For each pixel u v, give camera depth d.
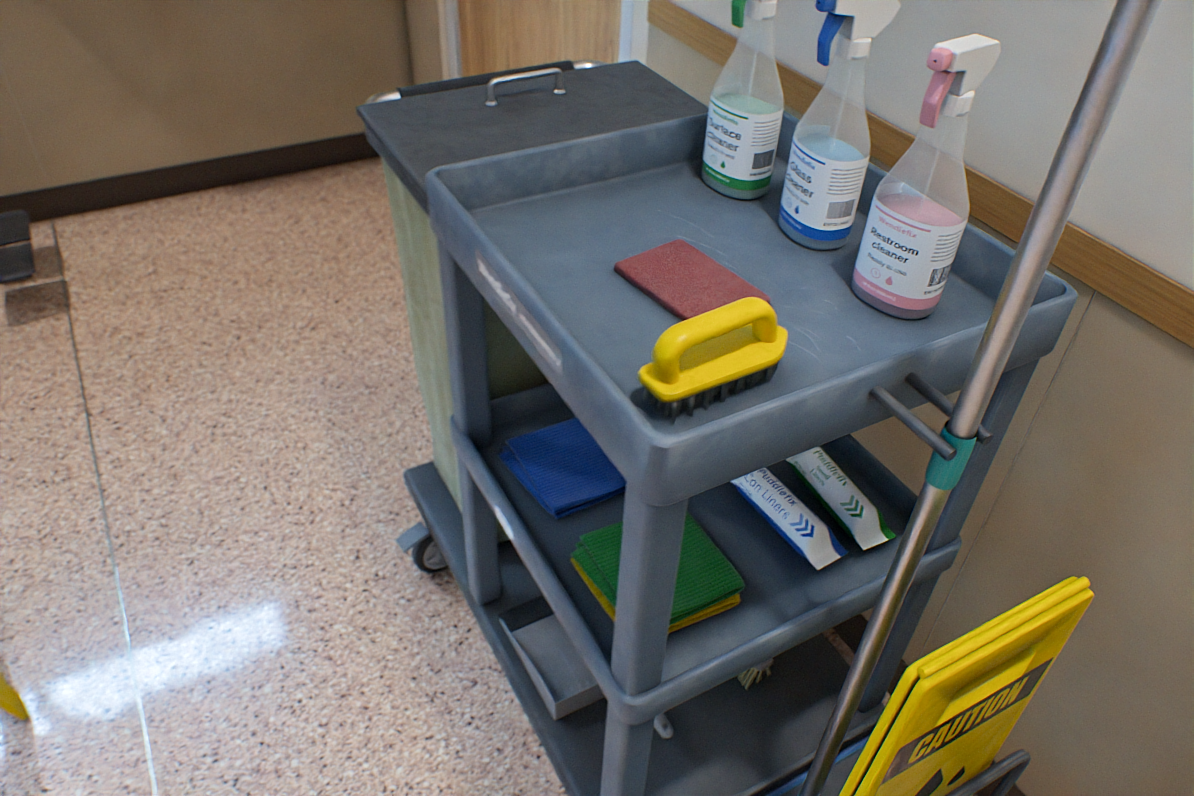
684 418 0.807
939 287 0.918
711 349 0.828
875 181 1.069
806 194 1.005
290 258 2.651
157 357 2.276
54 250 2.634
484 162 1.044
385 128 1.213
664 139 1.153
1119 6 0.517
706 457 0.722
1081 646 1.204
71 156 2.690
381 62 2.978
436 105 1.278
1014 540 1.255
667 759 1.307
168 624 1.679
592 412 0.778
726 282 0.963
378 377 2.250
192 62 2.699
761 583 1.108
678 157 1.182
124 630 1.665
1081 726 1.246
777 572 1.123
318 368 2.268
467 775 1.481
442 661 1.642
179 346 2.314
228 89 2.795
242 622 1.689
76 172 2.723
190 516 1.881
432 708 1.570
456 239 0.979
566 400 0.825
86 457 2.000
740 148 1.079
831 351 0.892
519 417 1.323
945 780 0.949
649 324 0.915
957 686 0.752
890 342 0.908
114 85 2.634
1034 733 1.332
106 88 2.628
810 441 0.787
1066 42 0.978
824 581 1.115
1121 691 1.168
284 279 2.566
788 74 1.378
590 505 1.192
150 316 2.407
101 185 2.776
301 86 2.898
